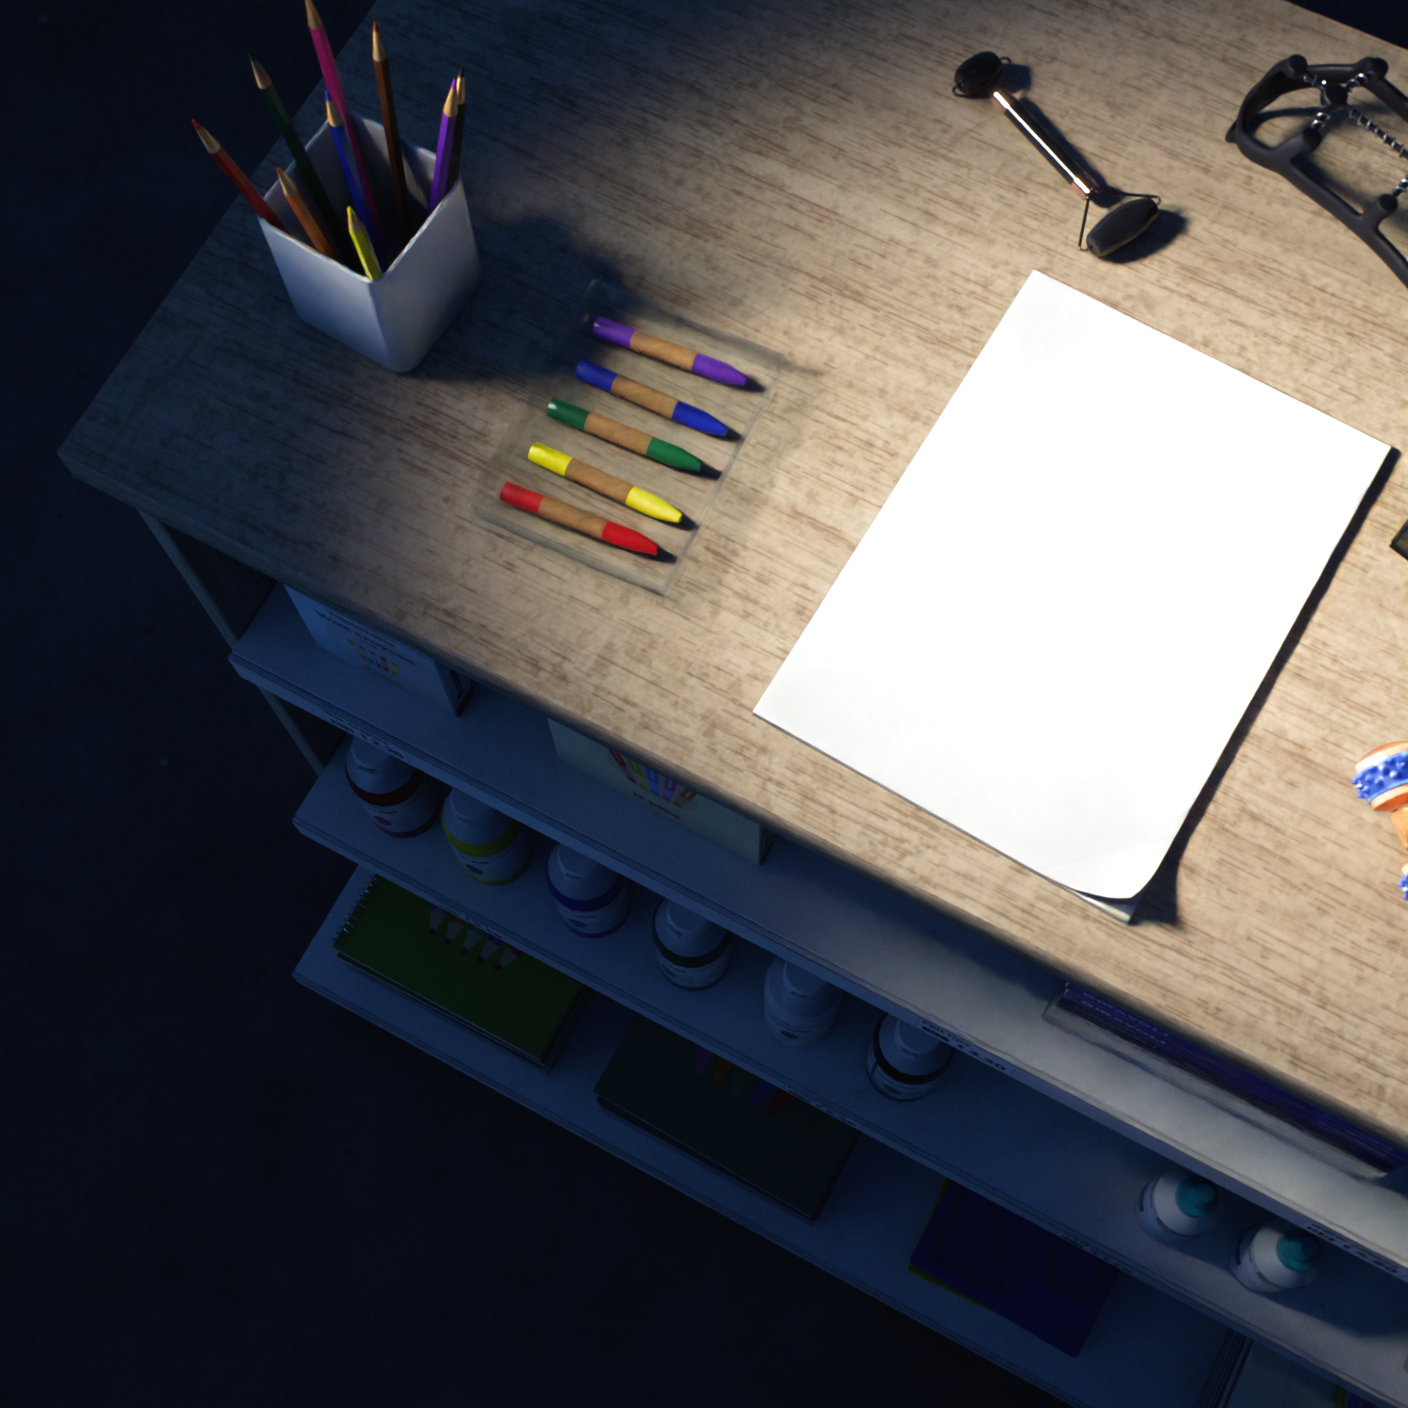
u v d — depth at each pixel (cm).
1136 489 101.0
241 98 223.9
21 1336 180.5
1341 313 104.6
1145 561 99.6
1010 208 107.1
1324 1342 140.1
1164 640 98.2
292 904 193.2
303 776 197.5
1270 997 92.9
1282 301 105.0
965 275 105.8
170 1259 182.5
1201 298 105.1
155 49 226.3
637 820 124.5
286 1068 188.0
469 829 140.6
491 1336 179.7
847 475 102.1
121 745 198.9
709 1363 178.6
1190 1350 166.7
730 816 116.1
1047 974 120.8
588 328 105.2
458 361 104.8
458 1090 187.0
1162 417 102.3
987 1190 144.1
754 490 102.0
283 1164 185.1
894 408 103.3
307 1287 181.4
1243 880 94.8
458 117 92.8
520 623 99.8
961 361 104.2
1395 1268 116.1
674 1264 181.4
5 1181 185.1
